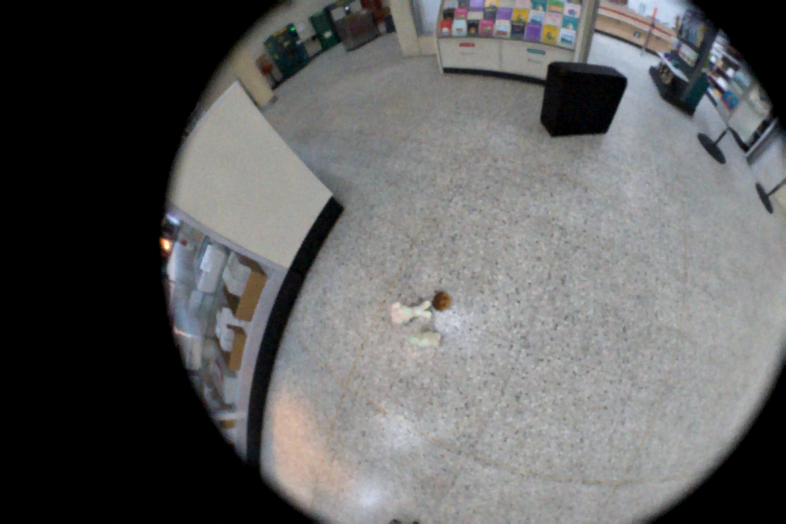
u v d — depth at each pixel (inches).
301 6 87.80
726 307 30.43
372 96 68.78
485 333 34.39
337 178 50.59
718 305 31.10
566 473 22.76
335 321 35.81
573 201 43.17
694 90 50.16
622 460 22.02
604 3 84.61
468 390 30.77
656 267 36.45
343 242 42.50
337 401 29.40
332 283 38.93
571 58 48.98
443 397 30.37
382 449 25.86
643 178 45.30
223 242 17.85
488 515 19.33
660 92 66.60
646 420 24.85
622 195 43.39
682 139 52.87
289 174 27.82
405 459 25.22
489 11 44.76
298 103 85.37
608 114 44.23
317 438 25.26
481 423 28.34
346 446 25.38
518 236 40.72
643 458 21.10
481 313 35.71
